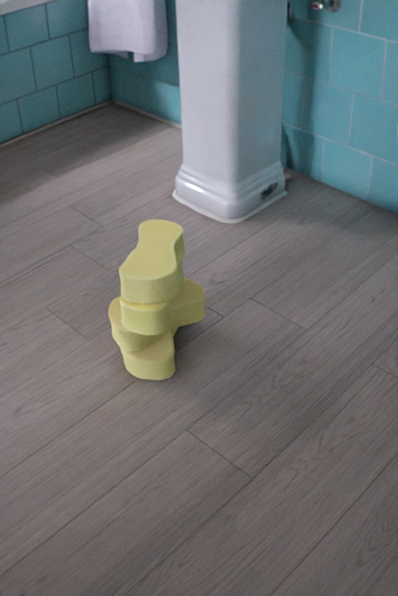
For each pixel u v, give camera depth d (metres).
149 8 1.804
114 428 1.133
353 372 1.230
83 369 1.248
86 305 1.399
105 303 1.404
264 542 0.953
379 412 1.150
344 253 1.535
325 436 1.111
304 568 0.917
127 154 1.955
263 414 1.154
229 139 1.537
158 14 1.869
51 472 1.059
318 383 1.210
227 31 1.375
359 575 0.904
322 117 1.691
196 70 1.491
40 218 1.680
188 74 1.518
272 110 1.592
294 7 1.581
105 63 2.190
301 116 1.739
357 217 1.659
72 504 1.010
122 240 1.592
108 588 0.896
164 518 0.990
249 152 1.597
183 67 1.520
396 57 1.454
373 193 1.692
